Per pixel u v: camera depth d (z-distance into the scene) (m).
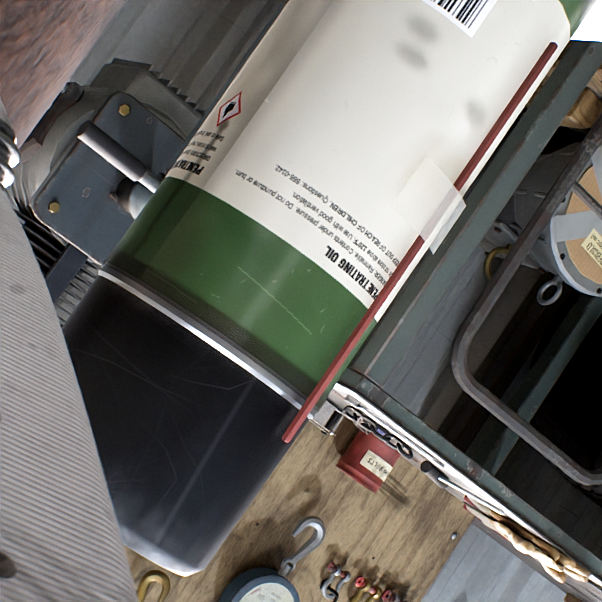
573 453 2.739
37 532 0.055
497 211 2.017
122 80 2.068
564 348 2.671
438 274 1.990
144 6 2.503
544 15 0.345
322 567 2.483
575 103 2.258
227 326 0.323
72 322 0.341
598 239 2.280
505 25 0.339
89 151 1.959
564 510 3.225
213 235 0.327
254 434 0.331
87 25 0.191
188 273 0.326
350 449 2.394
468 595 3.158
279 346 0.327
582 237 2.263
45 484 0.059
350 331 0.341
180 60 2.559
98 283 0.343
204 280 0.325
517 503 2.150
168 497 0.323
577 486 2.760
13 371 0.065
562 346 2.668
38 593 0.052
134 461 0.320
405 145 0.333
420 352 2.953
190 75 2.554
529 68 0.350
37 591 0.052
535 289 3.033
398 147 0.332
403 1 0.334
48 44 0.180
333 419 2.394
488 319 3.024
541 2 0.343
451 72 0.335
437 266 1.989
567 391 2.870
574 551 2.228
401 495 2.534
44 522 0.056
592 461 2.704
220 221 0.328
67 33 0.185
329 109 0.330
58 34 0.181
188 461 0.323
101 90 2.088
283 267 0.326
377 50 0.332
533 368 2.686
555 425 2.817
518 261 2.080
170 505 0.324
